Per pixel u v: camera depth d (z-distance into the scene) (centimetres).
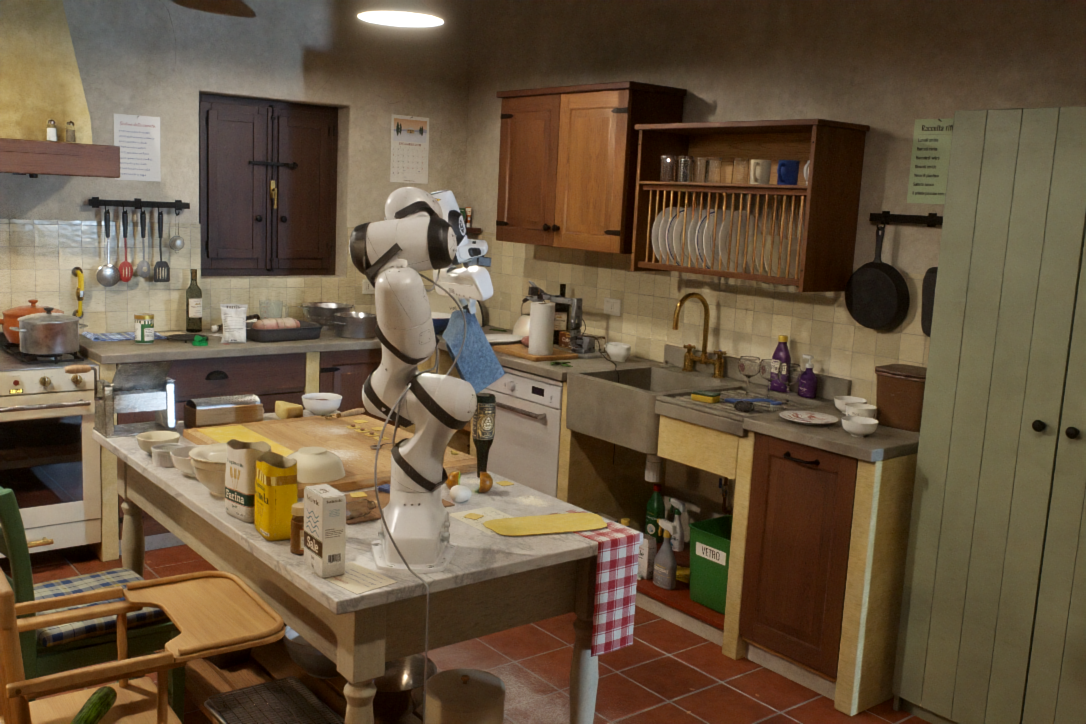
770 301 432.3
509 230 515.1
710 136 451.1
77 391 431.3
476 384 269.8
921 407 353.6
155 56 485.6
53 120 410.8
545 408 458.5
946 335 323.5
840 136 382.7
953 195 319.0
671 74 469.9
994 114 307.4
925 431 331.1
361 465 284.6
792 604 358.2
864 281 385.7
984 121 309.9
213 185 520.3
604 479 463.1
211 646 194.5
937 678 332.8
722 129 417.7
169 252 502.4
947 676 330.0
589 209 467.7
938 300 324.9
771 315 432.4
